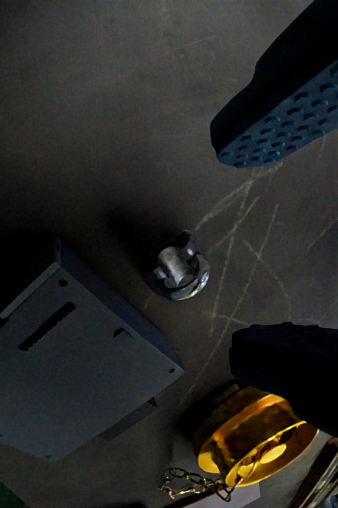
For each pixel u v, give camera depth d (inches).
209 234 5.30
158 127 4.28
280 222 5.71
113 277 5.03
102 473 7.45
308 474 14.79
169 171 4.61
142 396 4.93
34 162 3.91
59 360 4.09
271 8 3.93
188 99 4.23
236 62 4.19
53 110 3.71
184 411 7.20
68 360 4.14
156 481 8.58
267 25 4.04
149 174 4.53
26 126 3.68
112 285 5.09
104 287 4.60
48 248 4.12
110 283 5.06
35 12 3.06
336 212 6.15
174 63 3.94
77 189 4.27
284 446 6.64
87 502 8.07
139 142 4.28
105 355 4.31
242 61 4.21
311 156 5.34
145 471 8.05
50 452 4.89
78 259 4.46
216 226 5.28
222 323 6.28
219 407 6.73
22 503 17.99
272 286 6.34
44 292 3.61
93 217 4.52
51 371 4.12
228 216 5.27
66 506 7.87
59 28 3.26
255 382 2.08
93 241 4.67
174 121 4.31
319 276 6.78
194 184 4.83
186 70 4.03
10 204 4.03
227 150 2.50
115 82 3.82
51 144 3.90
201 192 4.93
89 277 4.28
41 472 6.68
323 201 5.89
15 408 4.20
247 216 5.40
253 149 2.48
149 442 7.37
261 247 5.80
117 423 5.40
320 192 5.76
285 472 12.70
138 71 3.85
